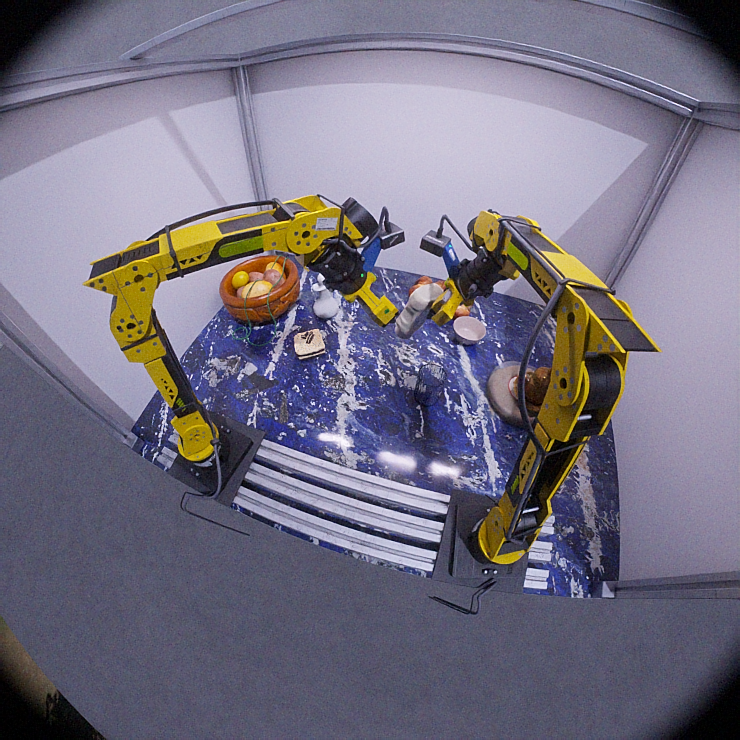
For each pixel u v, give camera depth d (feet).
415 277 3.447
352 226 1.237
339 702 2.481
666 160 1.427
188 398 1.356
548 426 0.935
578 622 2.919
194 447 1.618
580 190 2.049
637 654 2.395
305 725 2.242
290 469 2.011
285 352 2.733
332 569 3.699
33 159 0.837
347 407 2.384
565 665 2.548
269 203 1.140
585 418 0.875
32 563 2.938
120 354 1.952
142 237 1.846
